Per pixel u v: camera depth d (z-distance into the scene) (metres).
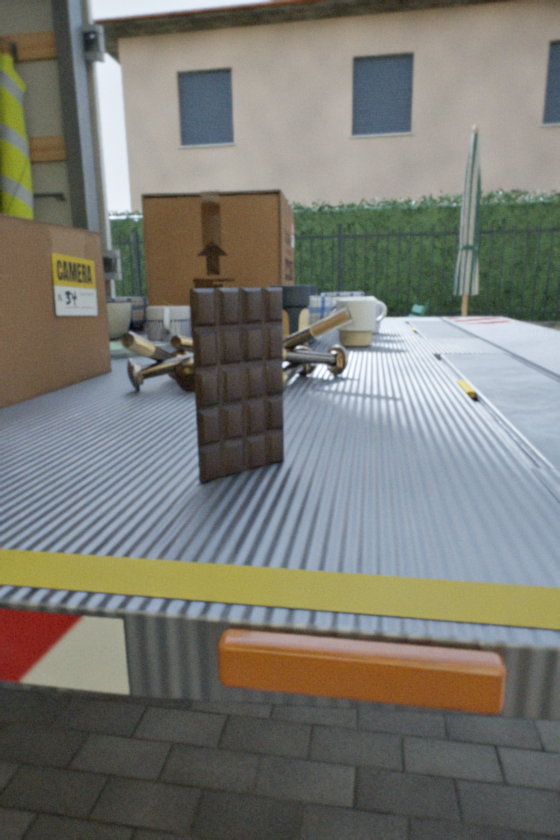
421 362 0.887
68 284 0.709
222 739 1.246
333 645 0.196
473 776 1.142
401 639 0.199
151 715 1.319
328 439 0.451
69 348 0.719
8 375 0.599
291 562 0.251
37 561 0.255
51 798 1.108
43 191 2.264
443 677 0.187
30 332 0.636
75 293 0.726
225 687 0.217
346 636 0.203
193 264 1.405
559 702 0.195
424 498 0.324
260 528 0.287
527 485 0.342
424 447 0.425
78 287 0.733
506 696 0.197
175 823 1.052
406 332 1.448
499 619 0.205
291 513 0.305
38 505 0.322
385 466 0.382
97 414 0.555
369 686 0.192
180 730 1.273
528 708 0.197
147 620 0.215
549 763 1.170
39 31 2.122
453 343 1.163
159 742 1.241
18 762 1.194
